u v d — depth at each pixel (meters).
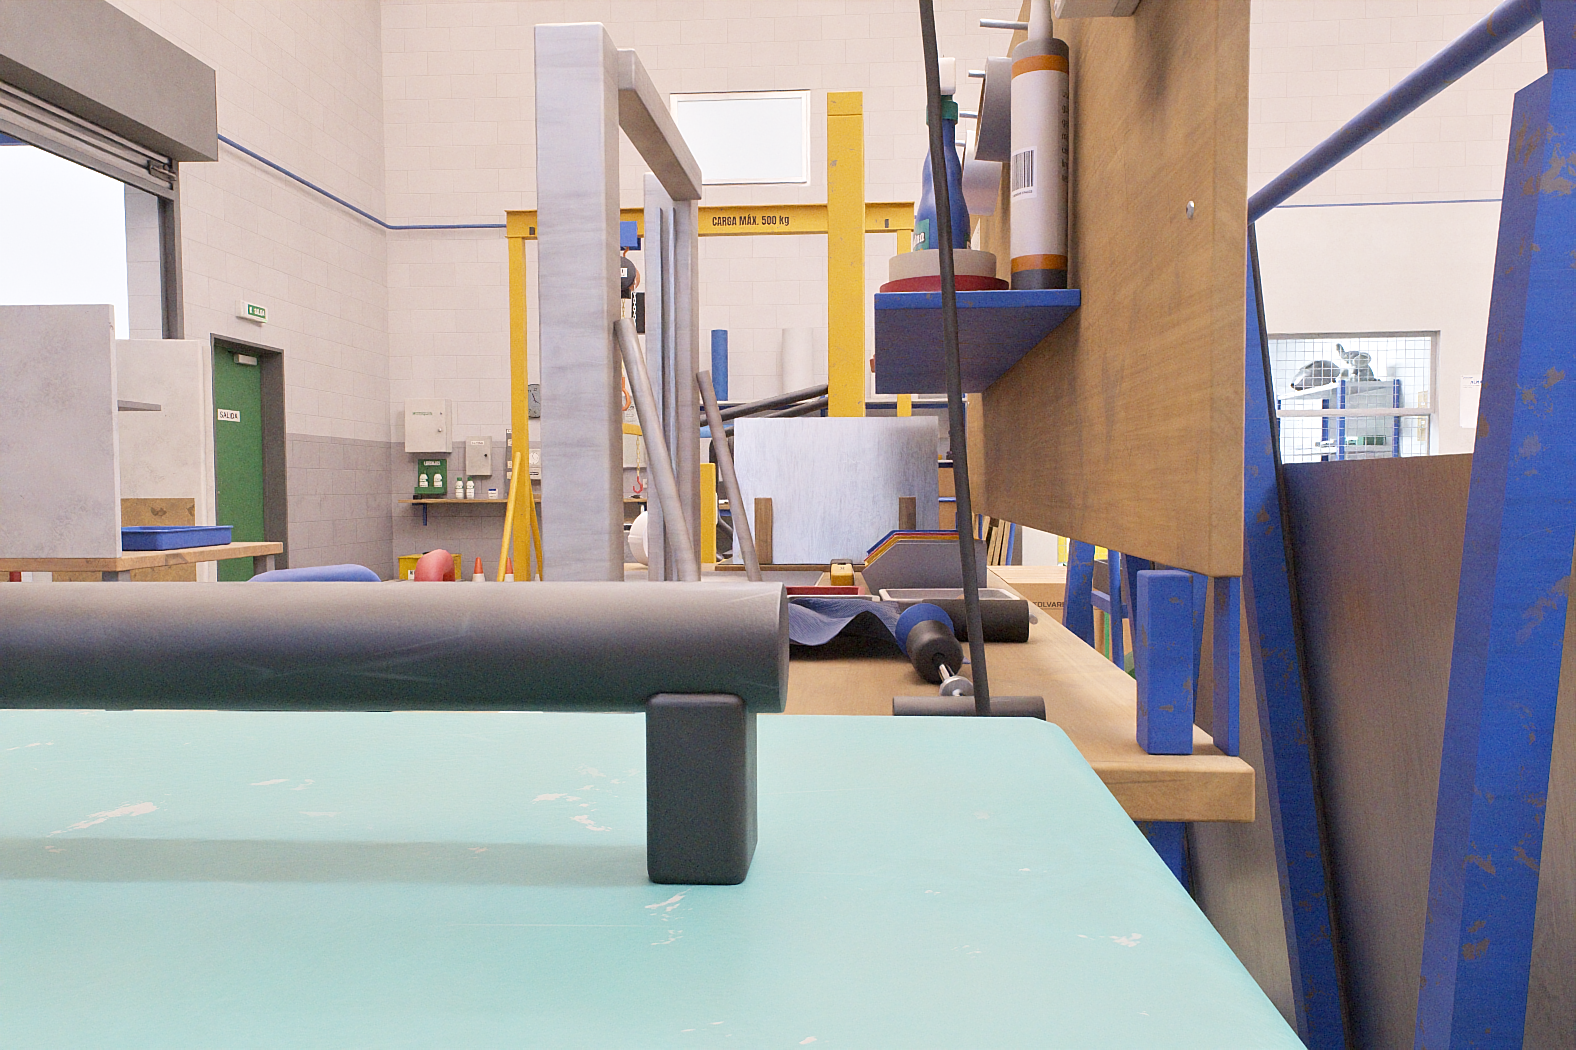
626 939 0.177
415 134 10.003
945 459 9.785
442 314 10.046
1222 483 0.602
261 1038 0.146
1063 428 1.069
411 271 10.051
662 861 0.200
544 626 0.200
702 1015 0.151
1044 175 0.989
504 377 10.028
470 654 0.200
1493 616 0.672
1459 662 0.704
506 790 0.264
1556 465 0.667
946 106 1.175
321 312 8.879
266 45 8.124
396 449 10.120
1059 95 0.989
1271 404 1.358
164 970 0.167
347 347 9.308
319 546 8.830
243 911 0.190
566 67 0.646
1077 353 0.994
